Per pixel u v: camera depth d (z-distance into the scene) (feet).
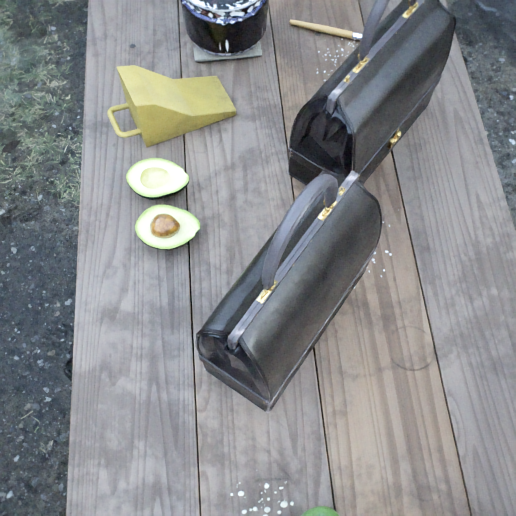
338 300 2.664
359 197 2.461
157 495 2.629
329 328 2.952
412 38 2.849
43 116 6.619
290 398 2.807
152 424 2.757
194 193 3.280
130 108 3.368
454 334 2.939
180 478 2.658
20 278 5.797
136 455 2.700
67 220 6.066
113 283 3.054
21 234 5.999
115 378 2.848
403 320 2.969
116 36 3.765
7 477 5.030
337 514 2.398
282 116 3.502
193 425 2.755
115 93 3.573
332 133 2.771
